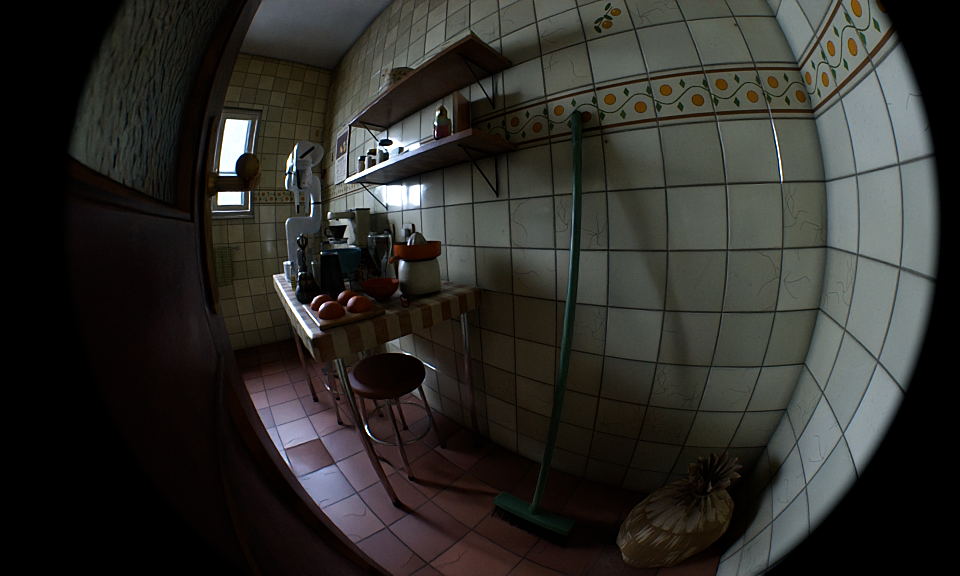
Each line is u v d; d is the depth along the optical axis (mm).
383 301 704
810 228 301
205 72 96
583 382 656
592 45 600
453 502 550
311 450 650
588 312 651
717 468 261
